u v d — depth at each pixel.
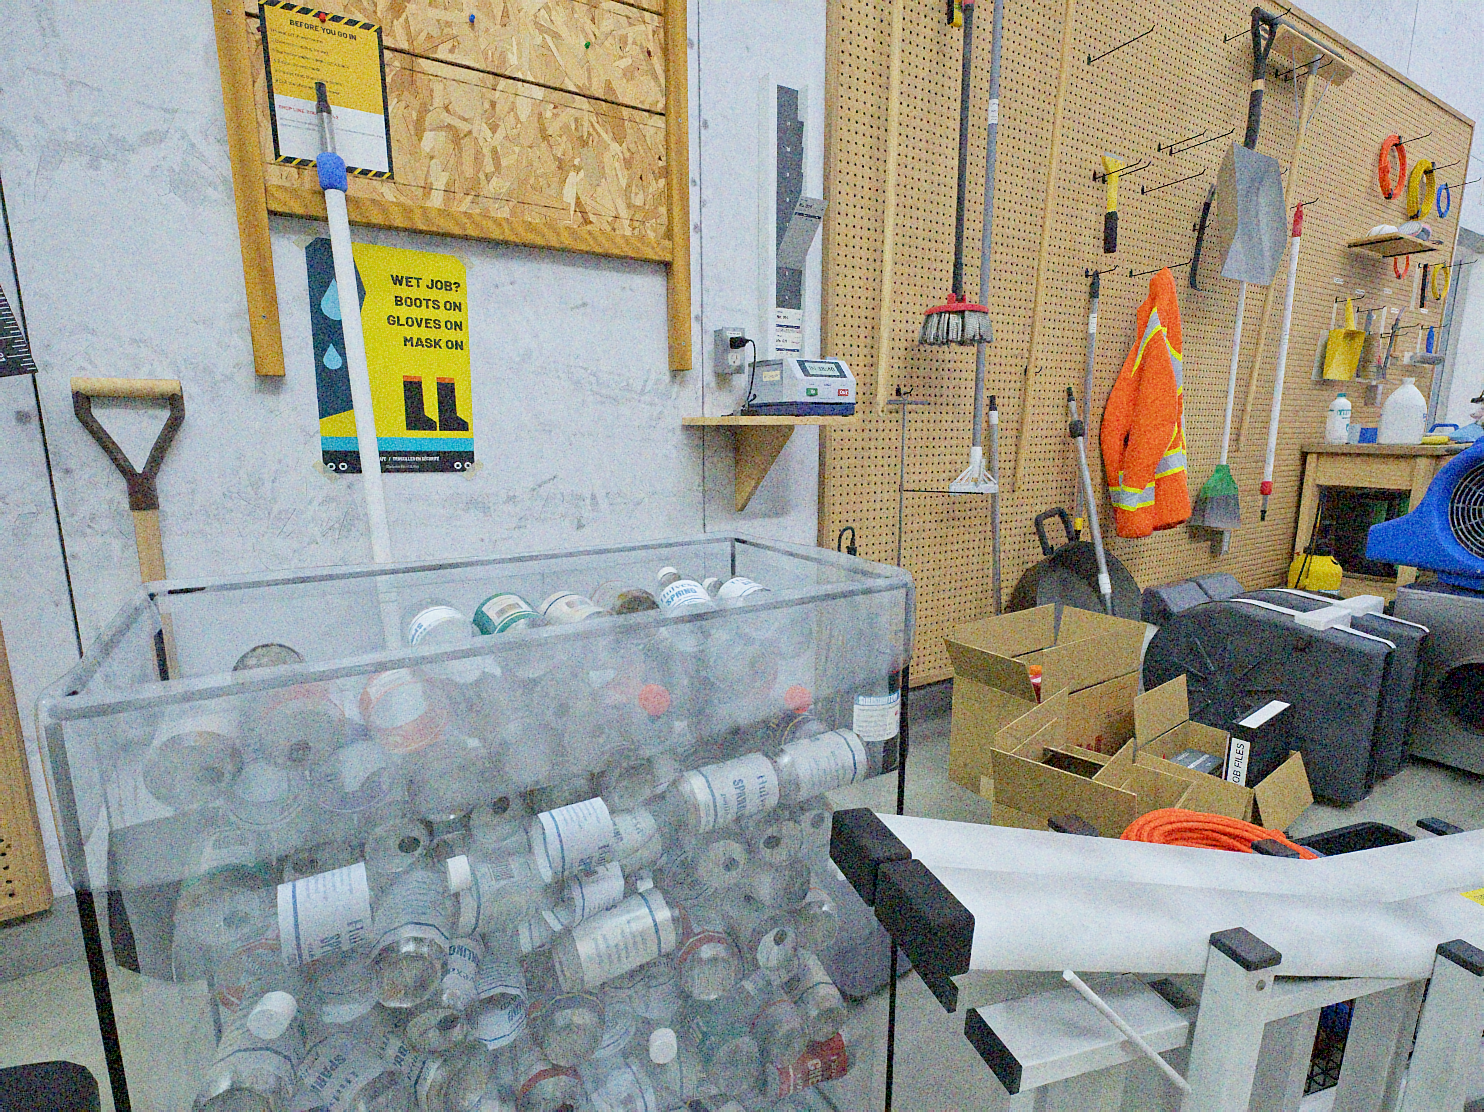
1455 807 1.836
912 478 2.181
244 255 1.253
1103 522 2.730
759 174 1.785
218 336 1.284
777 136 1.774
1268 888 0.715
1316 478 3.471
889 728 2.002
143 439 1.252
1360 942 0.642
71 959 1.310
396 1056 0.666
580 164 1.549
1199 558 3.144
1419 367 4.105
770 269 1.793
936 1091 1.055
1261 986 0.551
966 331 1.906
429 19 1.365
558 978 0.750
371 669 0.521
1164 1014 0.598
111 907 1.200
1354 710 1.746
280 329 1.298
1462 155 3.969
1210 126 2.703
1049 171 2.181
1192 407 2.932
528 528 1.624
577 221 1.563
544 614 0.797
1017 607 2.389
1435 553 2.065
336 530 1.426
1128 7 2.366
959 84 2.045
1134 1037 0.553
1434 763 2.074
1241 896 0.668
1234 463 3.177
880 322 1.956
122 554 1.261
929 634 2.324
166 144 1.210
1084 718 1.832
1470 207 4.206
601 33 1.530
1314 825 1.754
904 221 2.016
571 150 1.535
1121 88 2.408
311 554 1.410
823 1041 0.889
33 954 1.280
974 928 0.489
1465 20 3.787
